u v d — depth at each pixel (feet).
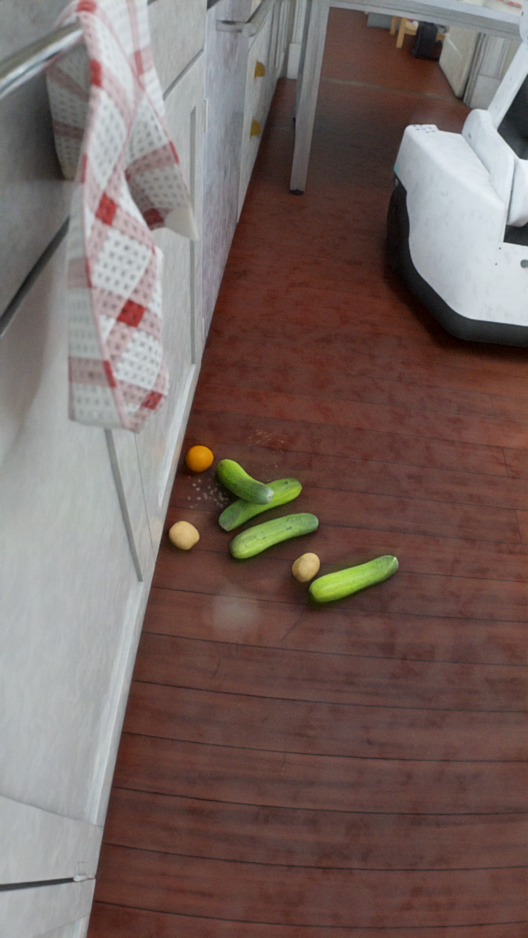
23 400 1.047
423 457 3.871
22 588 1.198
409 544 3.432
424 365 4.468
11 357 0.968
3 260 0.872
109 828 2.330
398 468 3.792
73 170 1.003
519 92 3.922
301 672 2.895
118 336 0.945
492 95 9.058
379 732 2.722
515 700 2.857
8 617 1.129
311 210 5.922
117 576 2.132
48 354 1.141
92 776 1.940
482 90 9.014
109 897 2.136
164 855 2.281
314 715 2.758
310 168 6.648
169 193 0.925
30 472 1.188
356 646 3.006
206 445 3.776
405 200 4.830
